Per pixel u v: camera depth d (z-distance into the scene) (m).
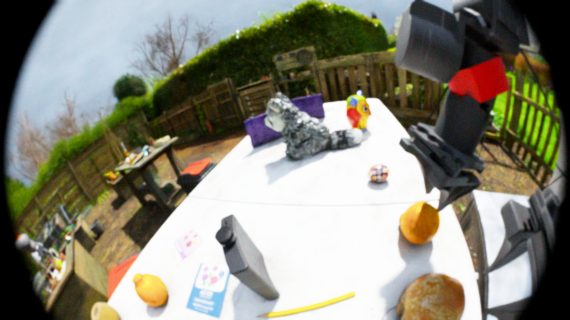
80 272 0.422
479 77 0.062
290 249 0.280
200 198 0.507
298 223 0.328
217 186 0.535
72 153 2.582
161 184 1.817
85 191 2.858
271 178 0.493
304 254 0.264
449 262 0.147
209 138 4.289
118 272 0.487
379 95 2.074
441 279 0.110
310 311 0.176
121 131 4.366
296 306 0.187
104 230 1.702
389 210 0.283
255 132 0.695
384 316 0.135
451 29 0.060
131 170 2.635
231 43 4.232
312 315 0.169
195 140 4.676
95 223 1.519
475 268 0.408
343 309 0.165
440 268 0.149
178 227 0.398
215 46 4.575
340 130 0.528
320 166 0.479
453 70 0.077
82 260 0.587
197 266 0.279
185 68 4.956
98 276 0.666
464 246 0.150
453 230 0.184
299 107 0.823
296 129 0.502
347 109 0.568
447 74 0.083
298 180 0.451
